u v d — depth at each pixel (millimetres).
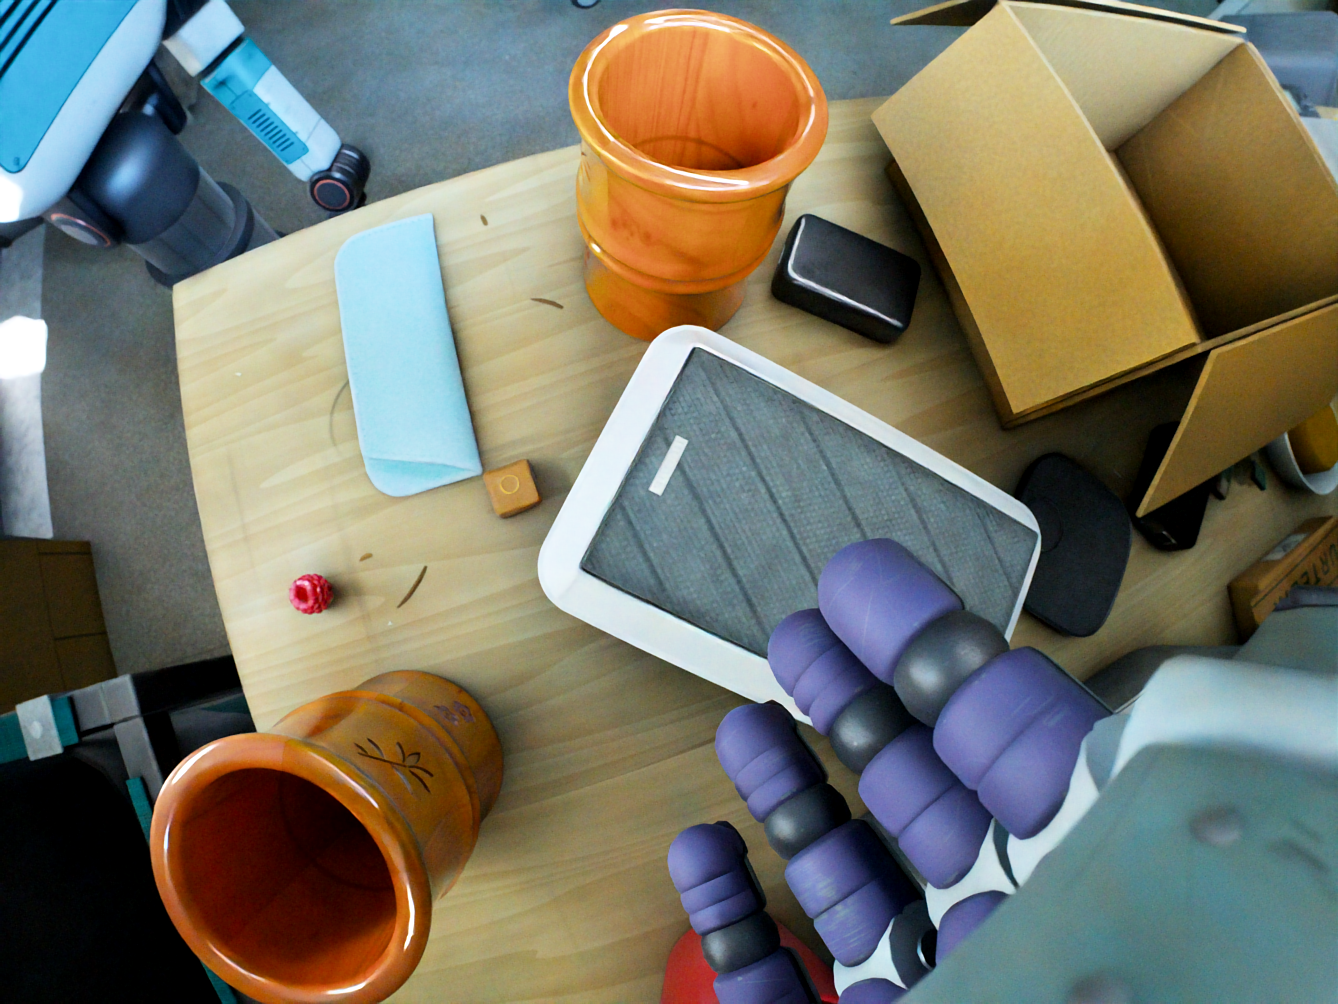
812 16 1492
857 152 362
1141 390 359
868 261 317
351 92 1307
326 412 302
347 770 148
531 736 288
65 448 1094
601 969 270
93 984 312
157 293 1176
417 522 298
